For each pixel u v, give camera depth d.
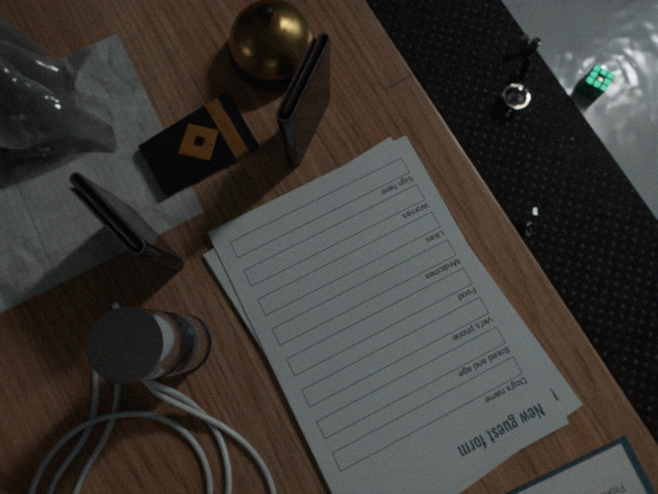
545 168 1.466
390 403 0.447
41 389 0.456
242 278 0.467
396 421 0.444
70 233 0.480
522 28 1.548
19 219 0.482
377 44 0.513
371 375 0.451
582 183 1.458
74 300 0.469
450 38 1.540
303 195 0.481
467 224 0.480
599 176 1.461
